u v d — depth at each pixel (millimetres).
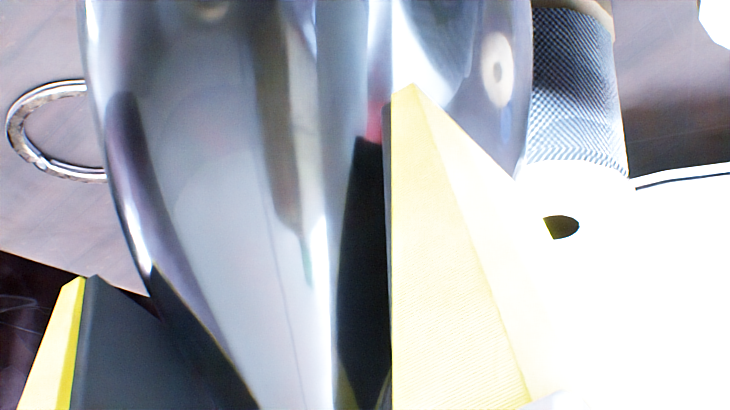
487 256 150
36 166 326
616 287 364
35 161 323
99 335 185
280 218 174
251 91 178
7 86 307
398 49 182
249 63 179
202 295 177
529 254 165
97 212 343
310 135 176
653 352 385
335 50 180
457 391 138
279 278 173
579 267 357
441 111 174
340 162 176
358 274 174
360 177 176
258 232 174
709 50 303
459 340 142
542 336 148
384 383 174
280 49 179
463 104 186
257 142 176
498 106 192
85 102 311
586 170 262
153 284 185
